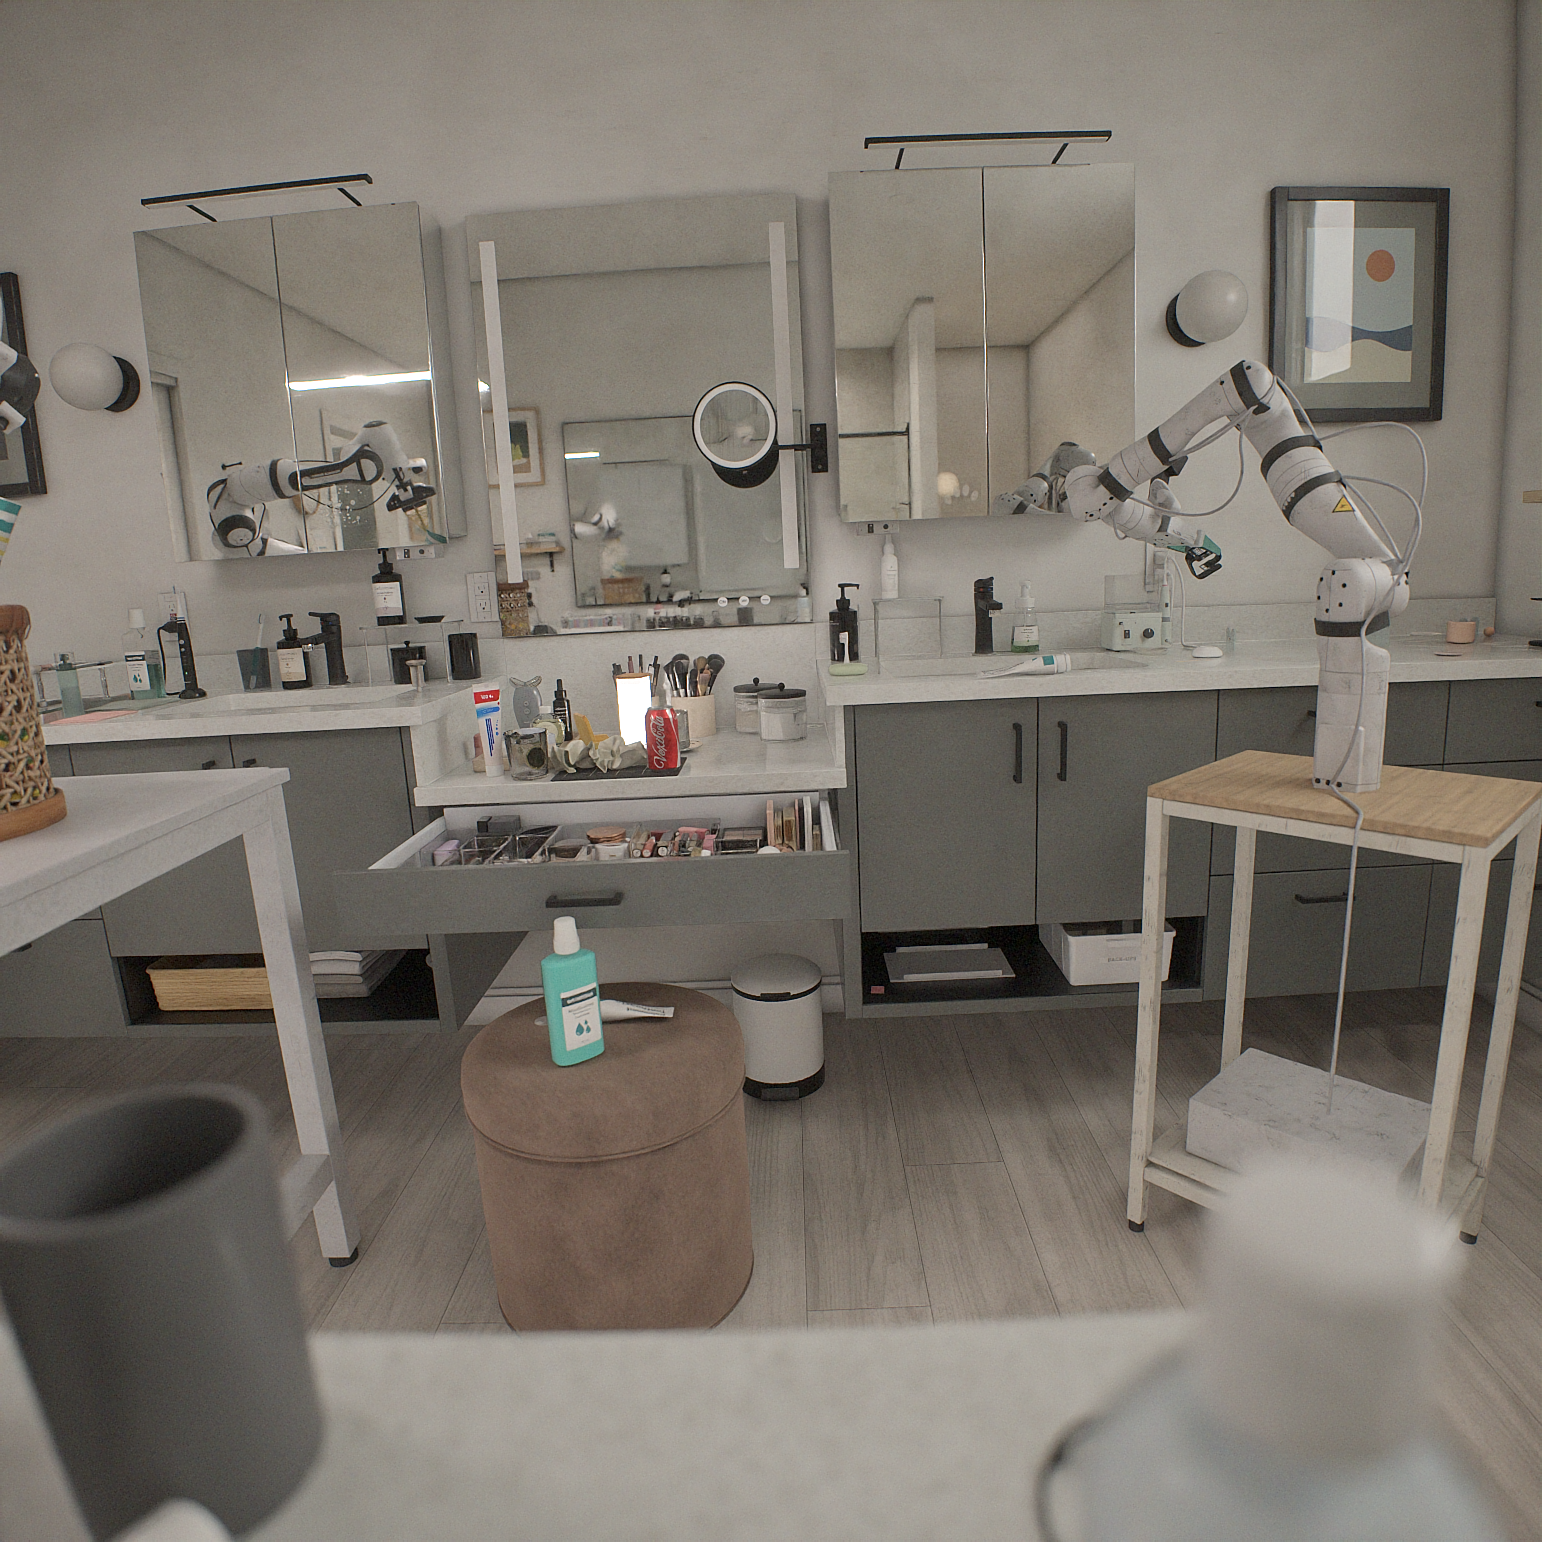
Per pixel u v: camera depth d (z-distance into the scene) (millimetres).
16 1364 319
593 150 2070
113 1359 229
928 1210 1686
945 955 2098
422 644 2292
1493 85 2009
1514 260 2084
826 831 1583
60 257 2119
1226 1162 1511
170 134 2063
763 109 2049
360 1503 269
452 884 1409
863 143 2062
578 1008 1344
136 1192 289
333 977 2007
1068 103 2039
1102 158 2062
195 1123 291
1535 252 2017
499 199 2093
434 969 1884
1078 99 2036
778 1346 326
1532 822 1339
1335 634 1325
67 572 2273
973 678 1763
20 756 1112
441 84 2041
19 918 925
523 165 2077
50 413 2194
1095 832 1812
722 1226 1401
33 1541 252
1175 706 1760
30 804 1125
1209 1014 2351
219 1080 2242
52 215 2099
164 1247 233
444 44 2024
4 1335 333
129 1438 235
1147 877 1469
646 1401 304
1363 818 1216
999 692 1739
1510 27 1981
